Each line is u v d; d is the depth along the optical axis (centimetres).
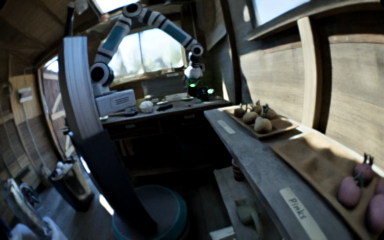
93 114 37.1
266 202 13.3
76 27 94.6
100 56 43.2
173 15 116.8
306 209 9.2
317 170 13.5
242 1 43.0
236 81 81.1
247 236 31.2
